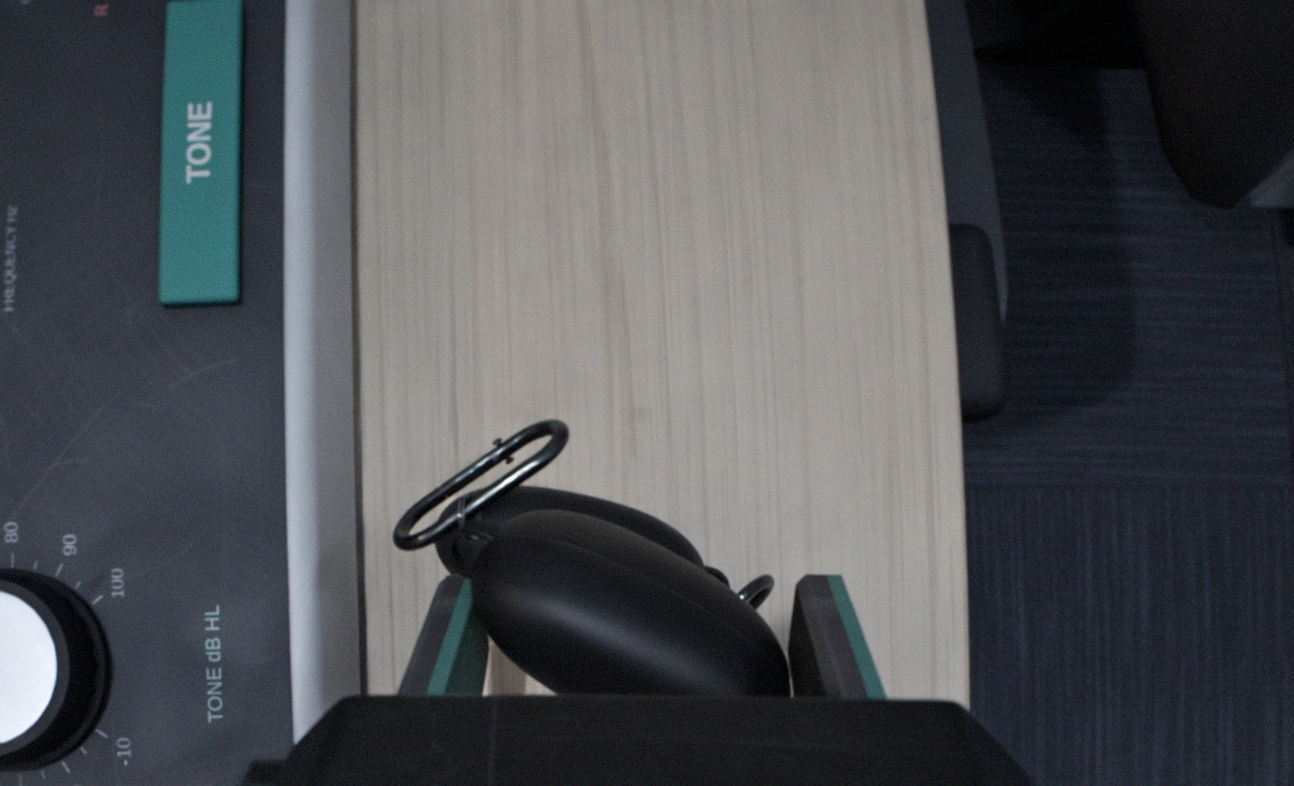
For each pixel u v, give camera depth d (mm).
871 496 257
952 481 254
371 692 280
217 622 239
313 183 238
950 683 258
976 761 128
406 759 136
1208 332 889
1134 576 921
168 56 224
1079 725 940
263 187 233
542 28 259
